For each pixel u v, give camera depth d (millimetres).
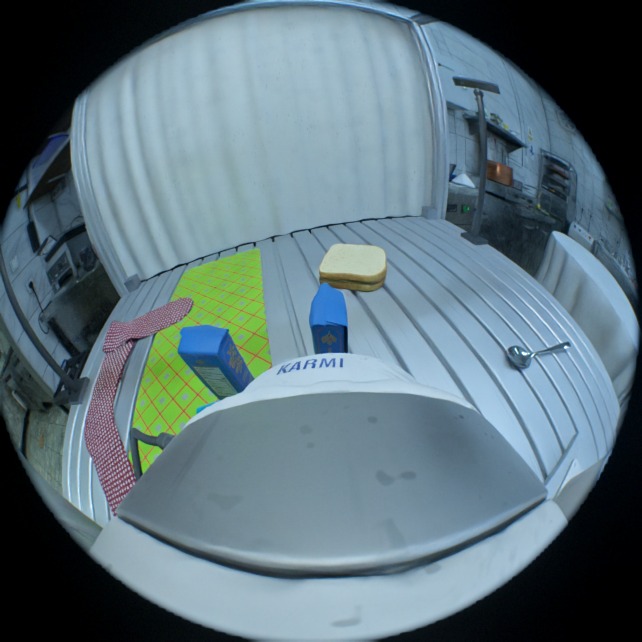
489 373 193
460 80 149
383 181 500
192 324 313
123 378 246
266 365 240
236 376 135
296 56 211
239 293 357
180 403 209
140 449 160
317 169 456
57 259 464
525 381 168
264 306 321
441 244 424
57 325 589
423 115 360
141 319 346
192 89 213
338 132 390
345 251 361
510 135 626
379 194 525
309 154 425
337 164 451
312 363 65
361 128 394
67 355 710
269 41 152
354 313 288
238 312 319
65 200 488
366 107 346
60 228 572
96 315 676
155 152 297
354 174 476
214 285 393
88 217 282
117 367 252
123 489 113
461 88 476
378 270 304
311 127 375
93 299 623
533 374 164
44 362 462
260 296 342
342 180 484
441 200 515
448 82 466
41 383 417
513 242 899
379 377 56
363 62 232
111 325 309
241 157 383
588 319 311
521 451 110
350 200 524
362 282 306
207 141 333
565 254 450
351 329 267
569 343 155
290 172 447
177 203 414
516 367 185
